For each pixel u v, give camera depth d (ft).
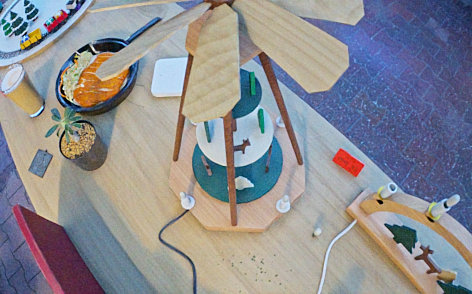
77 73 2.387
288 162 1.967
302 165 1.954
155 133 2.262
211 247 1.913
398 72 5.799
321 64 0.742
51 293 4.373
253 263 1.859
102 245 1.943
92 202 2.070
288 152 1.995
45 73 2.611
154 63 2.535
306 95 5.652
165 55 2.564
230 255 1.887
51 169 2.192
